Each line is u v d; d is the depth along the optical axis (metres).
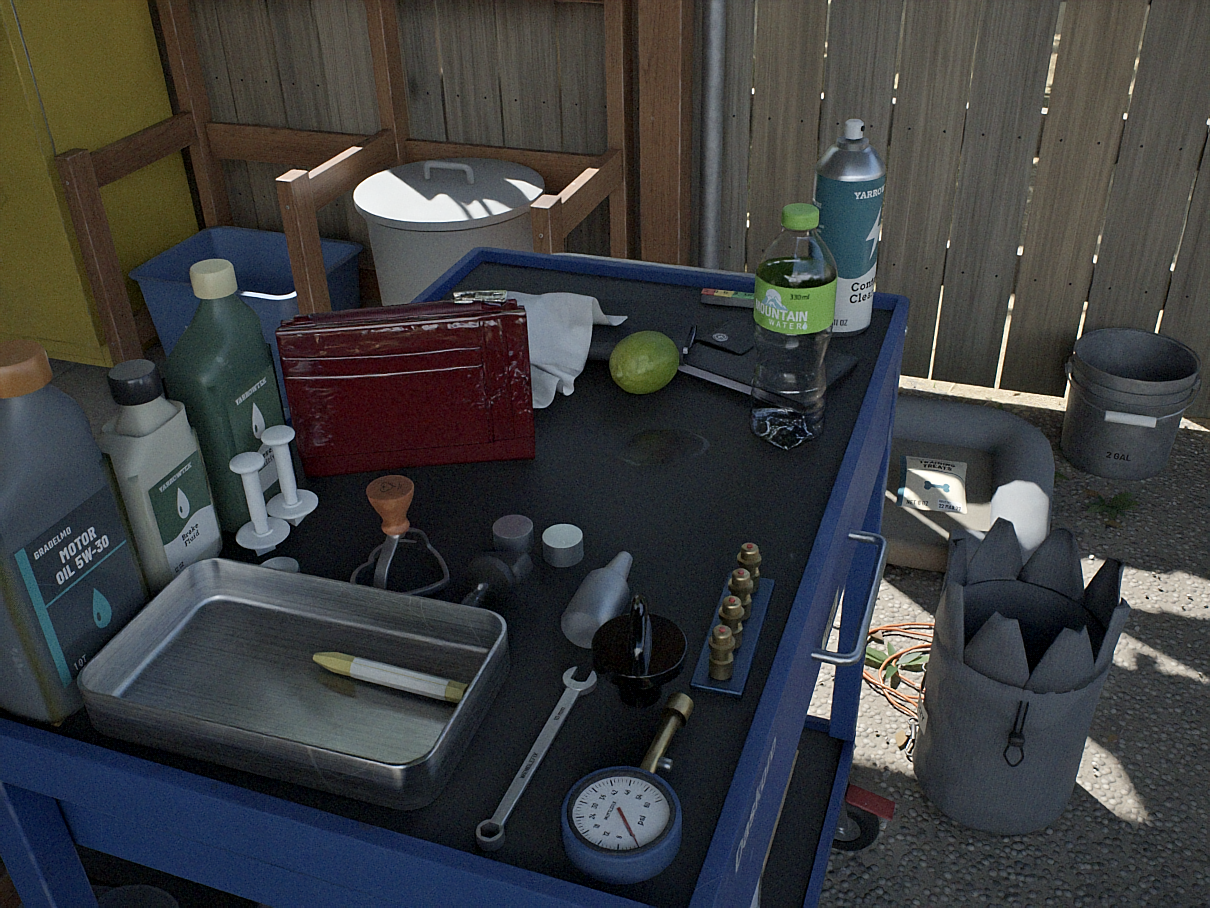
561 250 2.183
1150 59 2.180
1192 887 1.545
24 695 0.716
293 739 0.661
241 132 2.777
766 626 0.792
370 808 0.668
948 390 2.687
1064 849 1.603
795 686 0.784
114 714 0.700
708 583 0.834
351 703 0.736
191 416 0.848
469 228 2.261
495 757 0.698
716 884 0.604
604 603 0.771
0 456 0.665
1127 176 2.299
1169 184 2.280
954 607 1.478
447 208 2.258
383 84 2.544
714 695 0.738
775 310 0.911
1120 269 2.396
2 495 0.658
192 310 2.613
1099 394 2.282
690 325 1.104
